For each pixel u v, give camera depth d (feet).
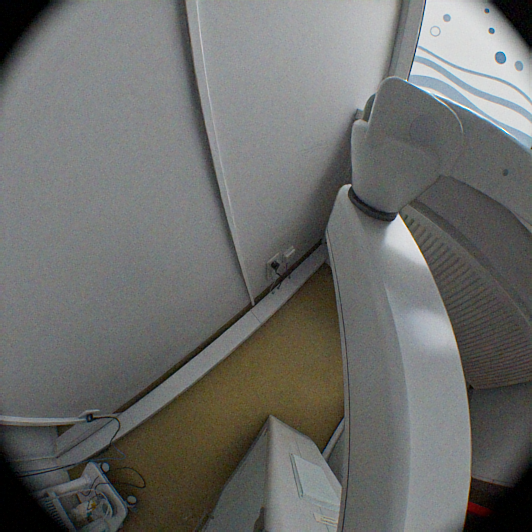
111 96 0.290
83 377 0.737
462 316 1.340
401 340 0.200
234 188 1.097
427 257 1.623
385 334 0.221
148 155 0.564
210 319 2.028
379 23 0.602
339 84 1.034
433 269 1.601
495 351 0.847
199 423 1.765
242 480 0.850
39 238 0.287
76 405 0.702
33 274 0.290
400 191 0.286
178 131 0.597
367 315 0.284
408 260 0.302
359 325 0.310
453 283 1.368
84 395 0.786
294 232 2.341
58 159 0.250
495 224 0.855
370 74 1.156
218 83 0.554
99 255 0.601
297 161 1.399
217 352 2.341
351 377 0.297
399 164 0.237
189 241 1.078
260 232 1.695
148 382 1.710
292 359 2.467
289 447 1.053
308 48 0.637
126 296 0.869
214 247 1.314
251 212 1.397
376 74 1.213
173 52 0.329
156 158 0.602
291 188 1.609
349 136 1.771
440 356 0.169
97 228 0.535
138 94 0.363
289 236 2.296
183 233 0.999
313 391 2.128
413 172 0.230
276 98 0.819
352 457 0.186
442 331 0.195
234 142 0.860
